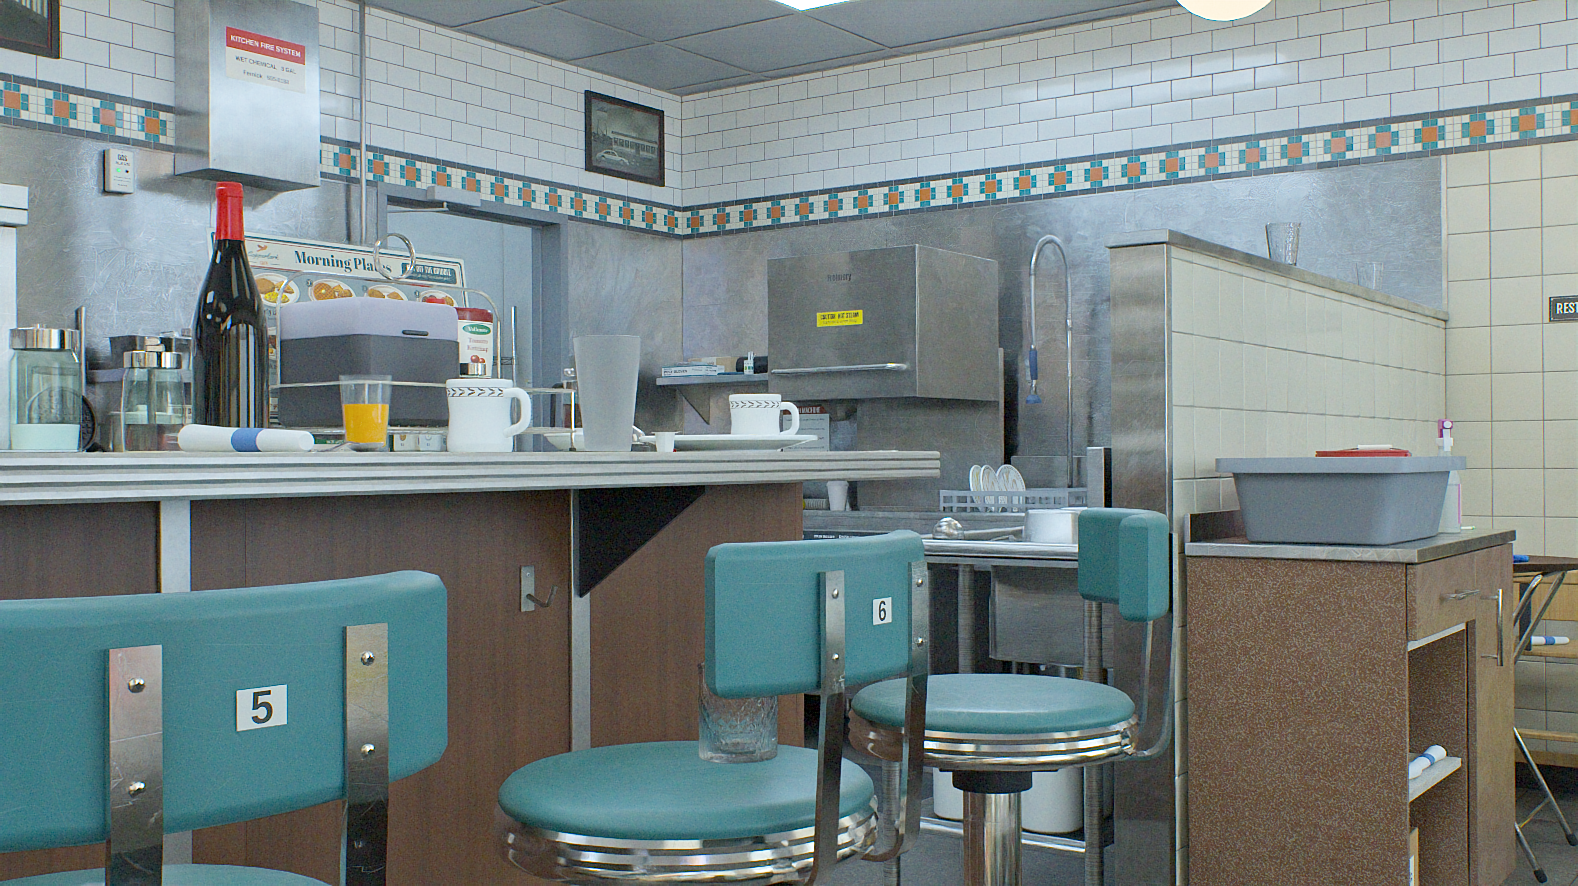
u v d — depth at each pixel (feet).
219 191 5.605
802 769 4.965
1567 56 16.329
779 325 19.351
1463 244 16.918
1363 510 10.168
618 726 7.320
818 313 19.008
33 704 2.638
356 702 3.017
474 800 6.584
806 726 20.632
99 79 15.790
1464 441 16.911
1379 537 10.163
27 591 5.030
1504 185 16.679
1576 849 13.993
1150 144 18.996
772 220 22.304
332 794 2.996
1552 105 16.414
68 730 2.660
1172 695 6.374
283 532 5.822
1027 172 19.959
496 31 19.719
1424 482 10.665
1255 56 18.245
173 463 4.492
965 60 20.482
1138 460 10.727
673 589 7.653
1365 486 10.136
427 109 19.286
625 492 6.917
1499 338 16.707
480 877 6.608
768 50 20.722
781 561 4.319
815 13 19.006
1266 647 10.377
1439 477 10.987
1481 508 16.812
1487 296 16.777
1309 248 17.881
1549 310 16.407
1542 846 14.107
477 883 6.594
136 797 2.687
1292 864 10.277
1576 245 16.275
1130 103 19.146
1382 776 9.944
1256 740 10.416
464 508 6.552
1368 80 17.498
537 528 6.899
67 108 15.513
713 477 6.517
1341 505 10.245
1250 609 10.440
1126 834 10.777
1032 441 19.918
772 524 8.323
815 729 20.401
